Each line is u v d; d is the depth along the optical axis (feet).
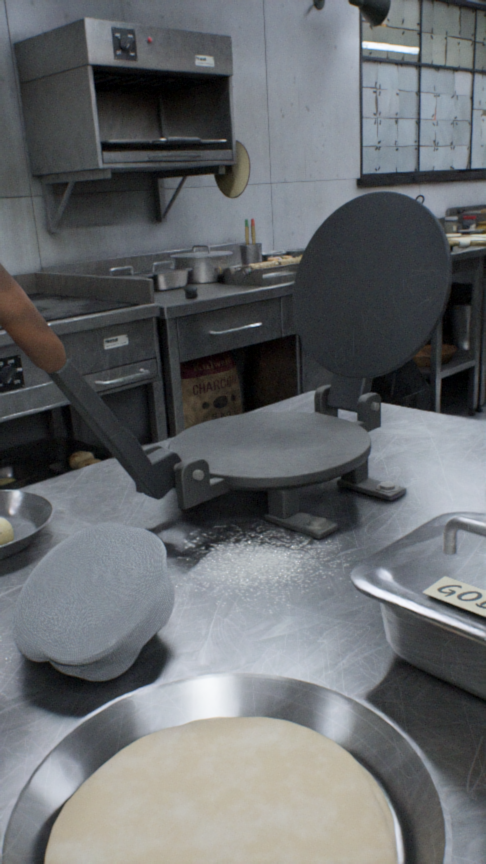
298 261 9.493
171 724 1.579
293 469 2.490
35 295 8.884
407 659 1.712
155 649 1.871
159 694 1.598
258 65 10.997
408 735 1.528
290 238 12.153
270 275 9.689
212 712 1.601
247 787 1.351
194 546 2.406
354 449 2.643
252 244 9.894
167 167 8.837
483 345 12.503
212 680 1.626
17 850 1.245
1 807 1.409
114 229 9.799
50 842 1.268
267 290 8.589
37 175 8.876
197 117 9.416
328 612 1.987
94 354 7.193
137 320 7.470
